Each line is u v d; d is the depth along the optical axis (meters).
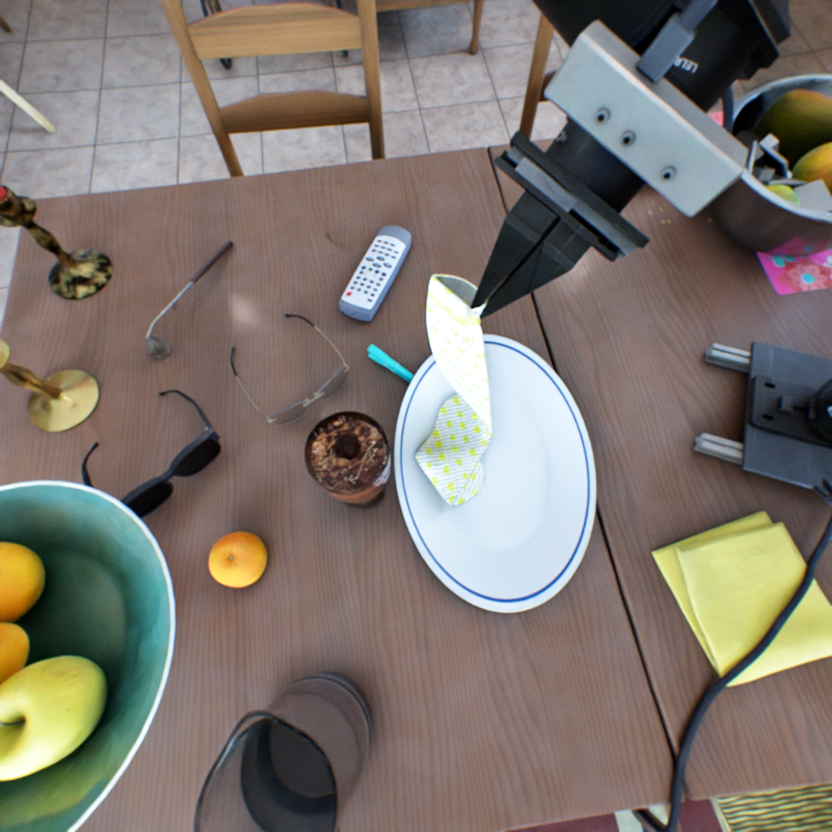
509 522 0.568
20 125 1.951
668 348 0.661
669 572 0.546
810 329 0.669
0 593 0.391
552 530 0.559
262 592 0.547
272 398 0.641
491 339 0.643
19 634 0.388
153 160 1.875
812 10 2.134
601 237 0.314
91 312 0.698
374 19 0.870
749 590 0.534
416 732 0.493
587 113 0.205
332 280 0.714
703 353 0.657
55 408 0.623
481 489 0.583
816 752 0.485
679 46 0.184
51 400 0.618
